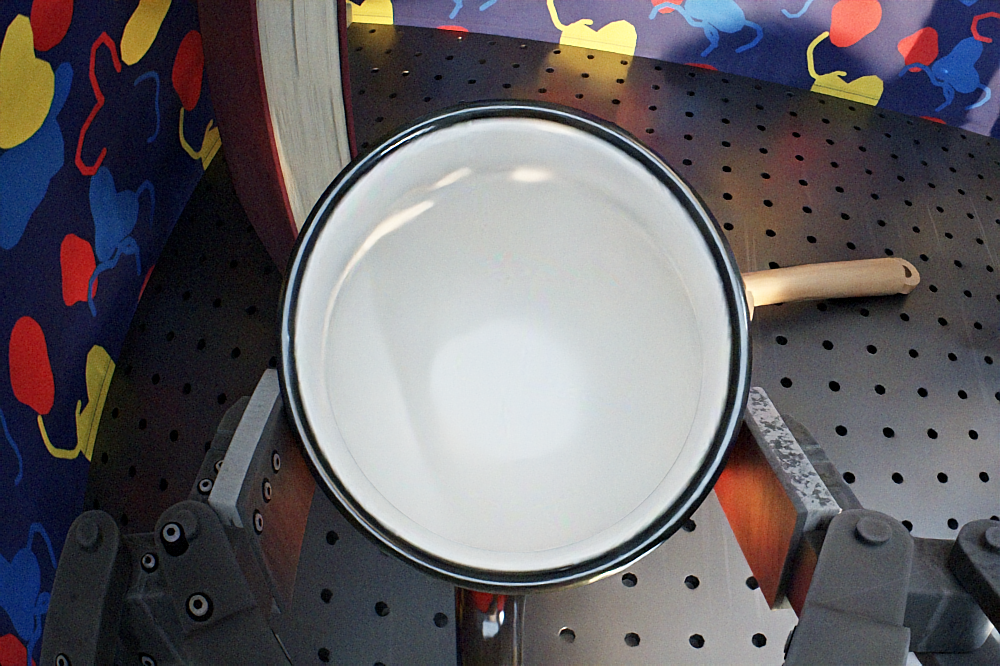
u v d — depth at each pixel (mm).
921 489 315
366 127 318
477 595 92
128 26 130
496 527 139
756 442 104
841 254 400
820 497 94
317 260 81
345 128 187
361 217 91
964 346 389
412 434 140
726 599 246
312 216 80
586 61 431
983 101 537
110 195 147
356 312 123
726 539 263
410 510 121
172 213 213
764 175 424
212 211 236
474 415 155
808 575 89
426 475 137
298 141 167
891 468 317
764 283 319
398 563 197
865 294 368
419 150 94
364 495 77
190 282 209
